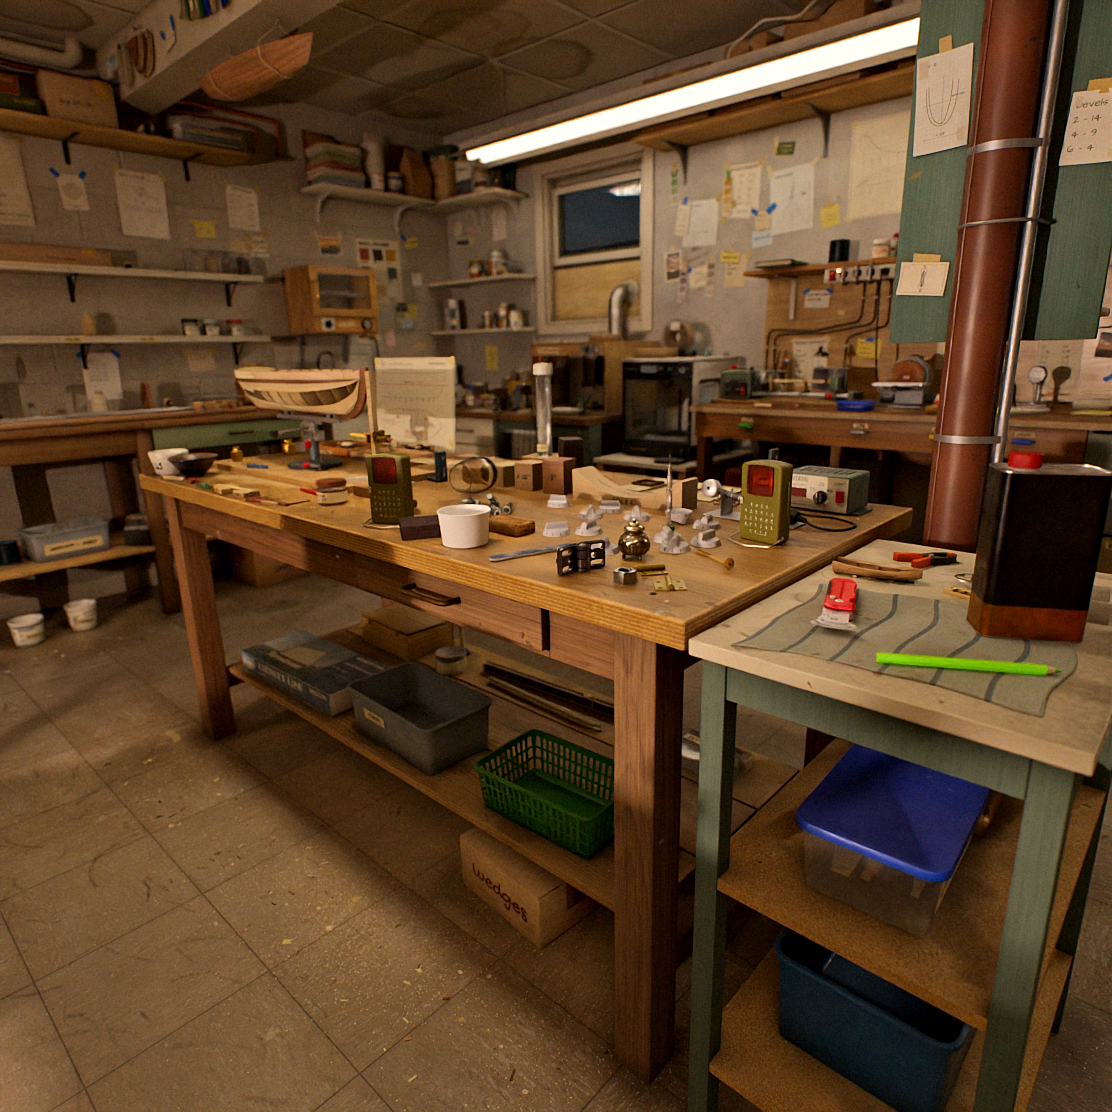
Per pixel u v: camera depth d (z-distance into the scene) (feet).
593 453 11.417
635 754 3.304
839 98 9.220
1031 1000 2.267
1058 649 2.642
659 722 3.214
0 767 6.809
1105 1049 3.885
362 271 13.035
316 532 4.643
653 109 9.897
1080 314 3.828
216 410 10.982
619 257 12.779
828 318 10.343
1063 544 2.615
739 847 3.229
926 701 2.290
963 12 3.894
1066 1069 3.783
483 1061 3.892
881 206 9.656
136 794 6.342
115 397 11.321
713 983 3.187
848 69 8.506
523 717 6.040
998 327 3.884
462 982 4.382
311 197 13.084
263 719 7.604
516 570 3.520
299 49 7.649
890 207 9.586
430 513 4.807
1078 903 3.762
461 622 3.988
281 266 12.895
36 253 9.940
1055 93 3.586
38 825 5.947
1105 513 2.564
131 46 9.269
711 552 3.757
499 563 3.642
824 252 10.278
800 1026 3.313
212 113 11.679
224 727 7.237
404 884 5.200
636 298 12.700
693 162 11.320
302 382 5.883
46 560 9.757
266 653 6.871
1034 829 2.154
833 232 10.140
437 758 5.218
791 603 3.184
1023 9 3.497
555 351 12.005
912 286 4.330
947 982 2.526
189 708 7.877
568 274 13.615
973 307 3.885
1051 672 2.429
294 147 12.717
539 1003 4.230
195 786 6.442
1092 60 3.587
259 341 12.293
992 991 2.488
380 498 4.492
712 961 3.149
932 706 2.258
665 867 3.477
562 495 4.935
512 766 5.051
